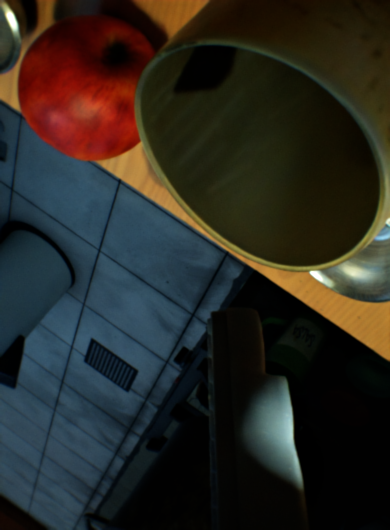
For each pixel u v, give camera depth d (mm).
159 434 1731
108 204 2065
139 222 2047
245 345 155
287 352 1569
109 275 2308
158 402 2722
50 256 2329
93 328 2595
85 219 2172
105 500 3861
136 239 2107
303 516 114
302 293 424
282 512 115
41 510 4768
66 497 4219
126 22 338
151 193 434
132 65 326
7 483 4751
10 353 2206
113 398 2902
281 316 1726
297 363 1559
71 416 3270
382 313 401
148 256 2133
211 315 166
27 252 2302
